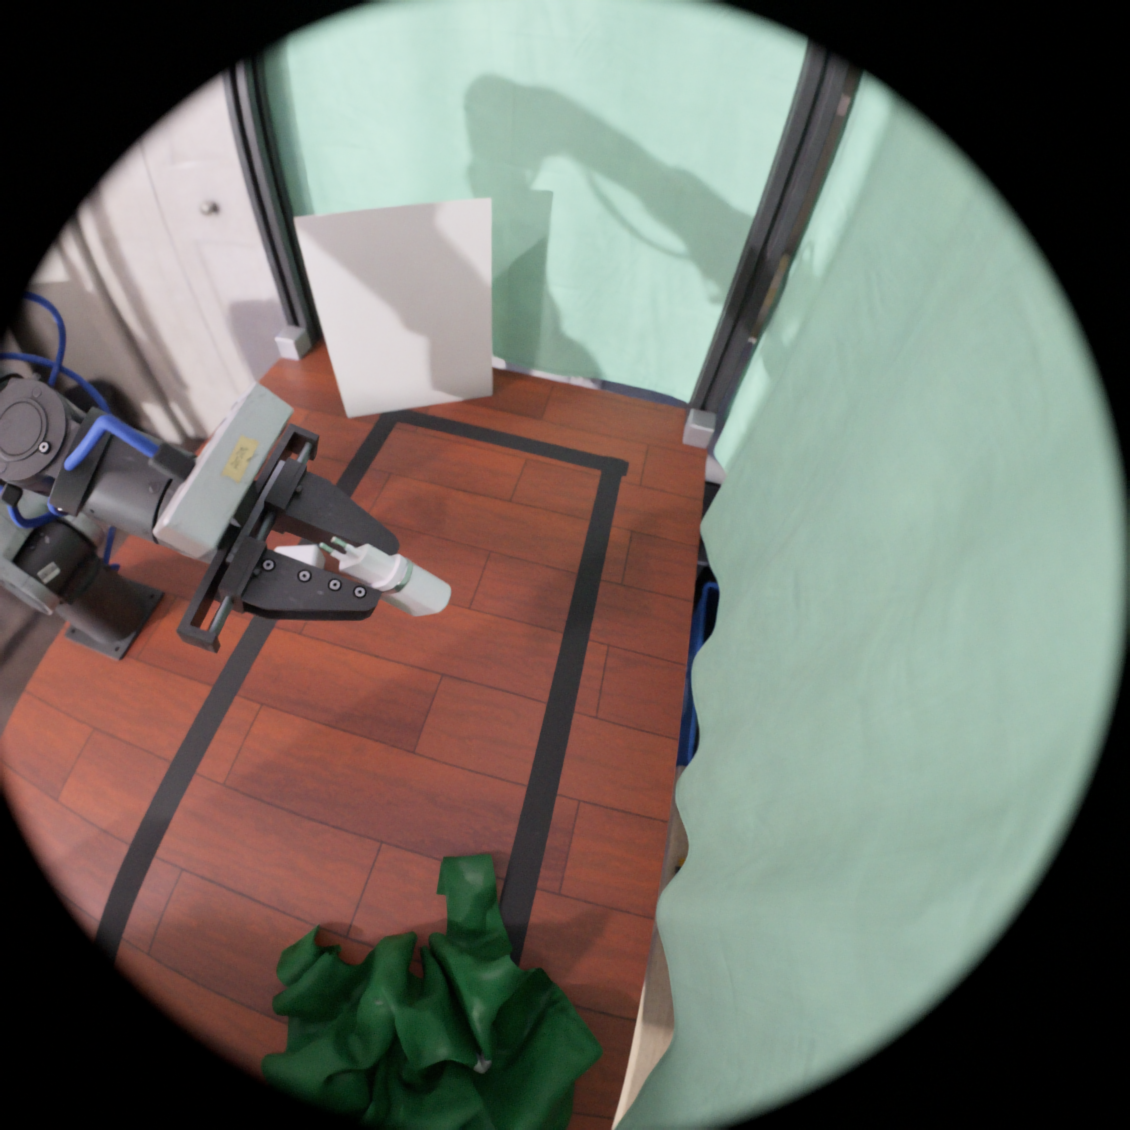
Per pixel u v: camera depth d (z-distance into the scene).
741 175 0.532
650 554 0.632
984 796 0.153
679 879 0.419
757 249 0.541
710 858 0.390
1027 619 0.148
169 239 1.189
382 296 0.597
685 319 0.699
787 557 0.368
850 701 0.241
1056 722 0.133
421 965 0.388
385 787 0.464
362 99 0.542
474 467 0.690
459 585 0.588
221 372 1.567
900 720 0.206
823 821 0.254
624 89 0.488
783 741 0.299
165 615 0.538
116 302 1.403
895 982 0.150
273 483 0.299
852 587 0.287
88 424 0.244
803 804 0.278
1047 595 0.141
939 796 0.177
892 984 0.151
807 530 0.344
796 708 0.295
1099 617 0.121
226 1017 0.346
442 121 0.555
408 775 0.472
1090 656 0.123
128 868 0.399
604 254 0.649
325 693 0.508
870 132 0.369
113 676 0.495
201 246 1.202
